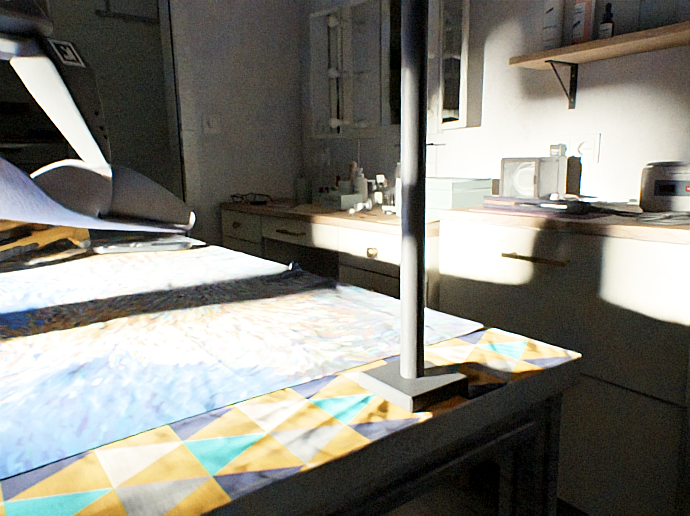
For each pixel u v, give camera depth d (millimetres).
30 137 3660
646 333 1004
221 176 2424
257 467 305
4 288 758
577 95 1495
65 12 2855
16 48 332
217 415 368
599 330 1076
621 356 1047
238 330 550
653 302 987
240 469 303
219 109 2378
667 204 1160
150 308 639
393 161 2135
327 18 2166
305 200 2267
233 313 612
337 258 2373
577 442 1147
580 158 1499
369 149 2247
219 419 362
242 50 2407
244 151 2475
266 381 421
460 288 1361
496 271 1263
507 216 1215
